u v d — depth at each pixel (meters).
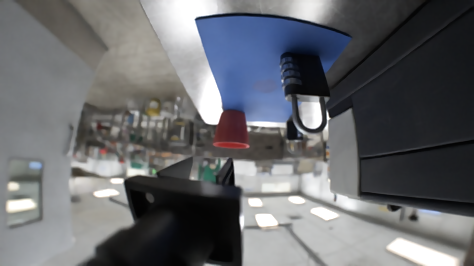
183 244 0.053
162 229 0.054
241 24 0.126
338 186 0.198
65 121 0.530
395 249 1.013
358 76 0.154
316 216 4.003
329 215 3.676
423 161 0.058
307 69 0.157
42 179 0.305
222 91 0.288
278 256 2.019
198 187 0.086
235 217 0.075
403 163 0.082
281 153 2.496
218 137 0.366
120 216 2.514
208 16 0.117
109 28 0.634
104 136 2.136
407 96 0.077
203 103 0.360
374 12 0.069
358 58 0.144
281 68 0.167
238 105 0.358
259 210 5.308
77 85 0.602
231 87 0.272
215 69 0.214
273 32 0.135
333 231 2.643
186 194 0.077
